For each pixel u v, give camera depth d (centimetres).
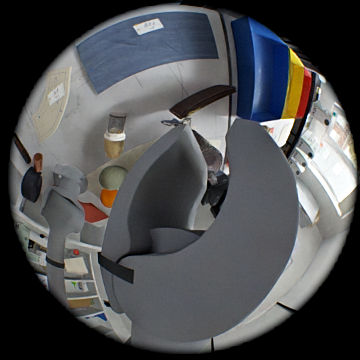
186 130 6.6
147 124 19.2
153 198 5.2
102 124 14.8
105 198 22.4
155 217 5.3
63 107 7.2
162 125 20.6
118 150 16.8
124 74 9.7
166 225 6.1
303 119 47.2
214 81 15.8
